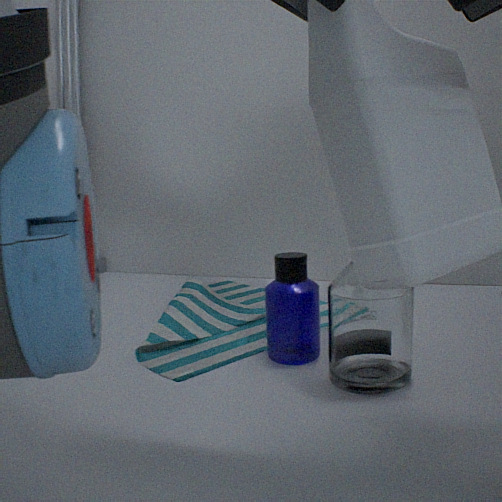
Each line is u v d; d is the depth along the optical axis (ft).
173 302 2.217
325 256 2.731
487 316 2.021
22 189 0.480
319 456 1.161
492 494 0.945
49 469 1.124
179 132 2.902
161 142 2.950
